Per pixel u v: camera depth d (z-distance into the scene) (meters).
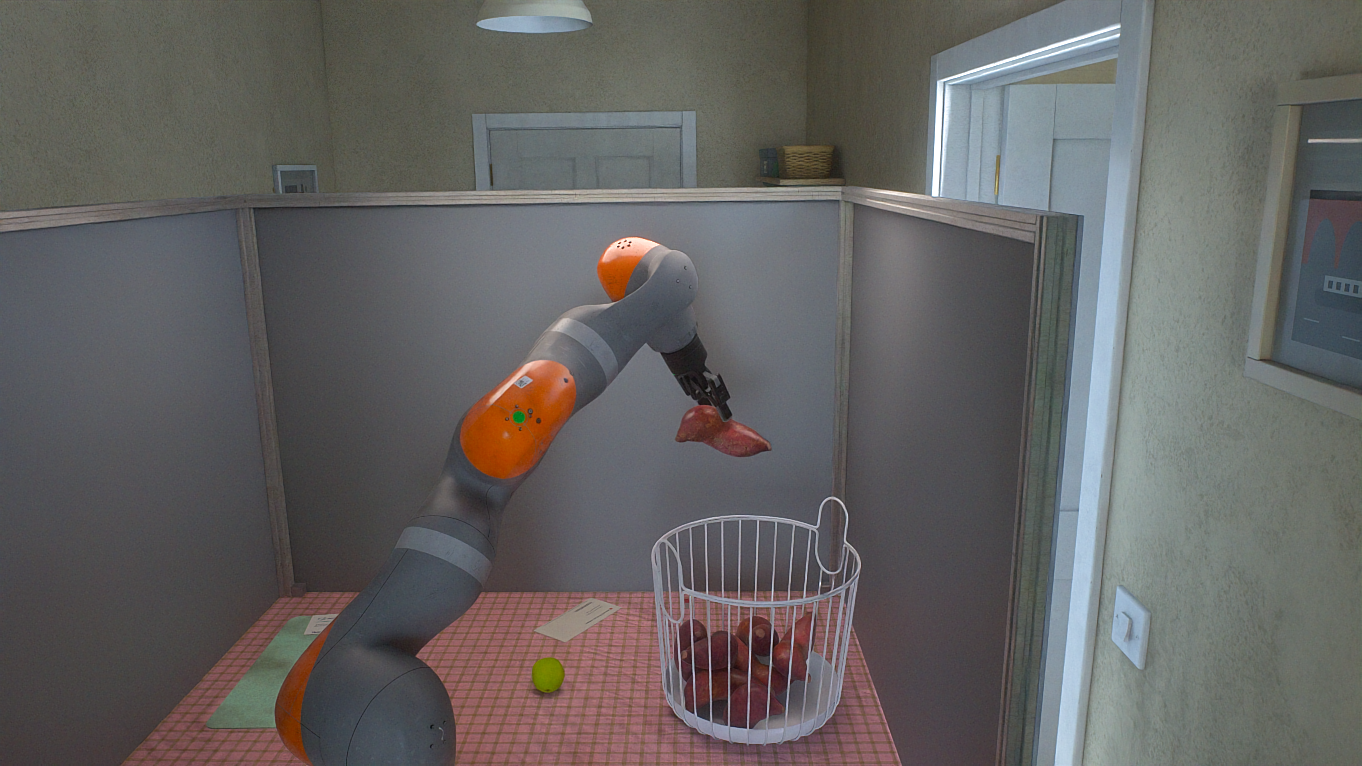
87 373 1.629
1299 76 0.925
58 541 1.548
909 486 1.620
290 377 2.290
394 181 4.389
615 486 2.339
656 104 4.318
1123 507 1.311
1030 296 1.032
